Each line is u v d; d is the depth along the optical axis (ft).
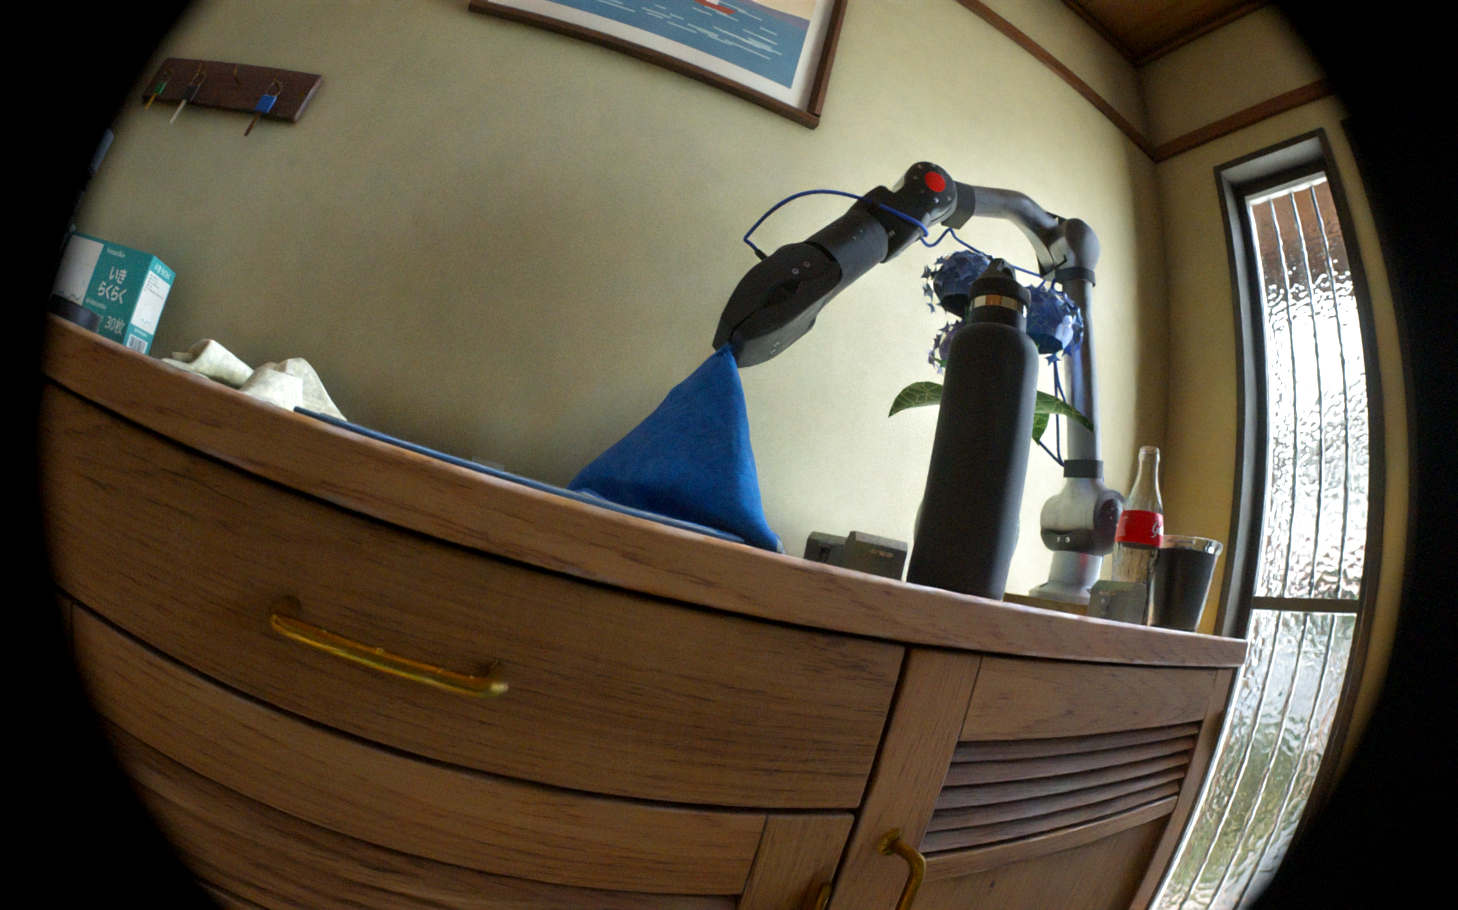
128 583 0.582
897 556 1.592
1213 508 2.966
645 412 2.236
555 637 0.842
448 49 2.030
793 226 2.515
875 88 2.769
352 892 0.673
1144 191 3.686
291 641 0.695
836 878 0.977
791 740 0.956
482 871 0.776
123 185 1.434
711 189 2.397
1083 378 2.256
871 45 2.801
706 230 2.375
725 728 0.918
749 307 1.863
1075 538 2.134
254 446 0.674
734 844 0.906
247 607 0.672
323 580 0.726
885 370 2.615
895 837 1.000
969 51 3.097
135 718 0.548
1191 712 1.455
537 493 0.822
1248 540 2.791
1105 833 1.278
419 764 0.748
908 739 1.038
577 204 2.198
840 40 2.729
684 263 2.332
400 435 1.920
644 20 2.324
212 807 0.600
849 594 0.975
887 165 2.733
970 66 3.076
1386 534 1.716
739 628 0.940
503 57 2.116
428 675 0.666
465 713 0.782
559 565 0.823
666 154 2.340
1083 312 2.290
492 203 2.082
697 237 2.359
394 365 1.926
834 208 2.597
